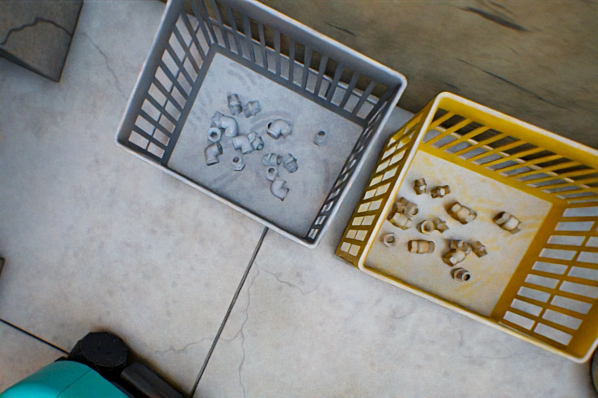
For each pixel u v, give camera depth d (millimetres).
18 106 668
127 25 621
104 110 649
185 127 632
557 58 341
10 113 672
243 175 633
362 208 617
